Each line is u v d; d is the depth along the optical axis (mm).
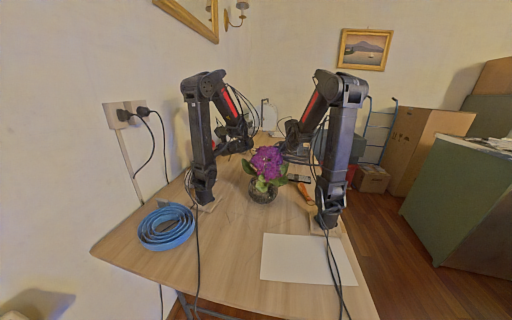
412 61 1602
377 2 1451
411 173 1610
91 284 362
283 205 545
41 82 249
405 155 1631
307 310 254
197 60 800
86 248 353
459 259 851
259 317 767
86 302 347
